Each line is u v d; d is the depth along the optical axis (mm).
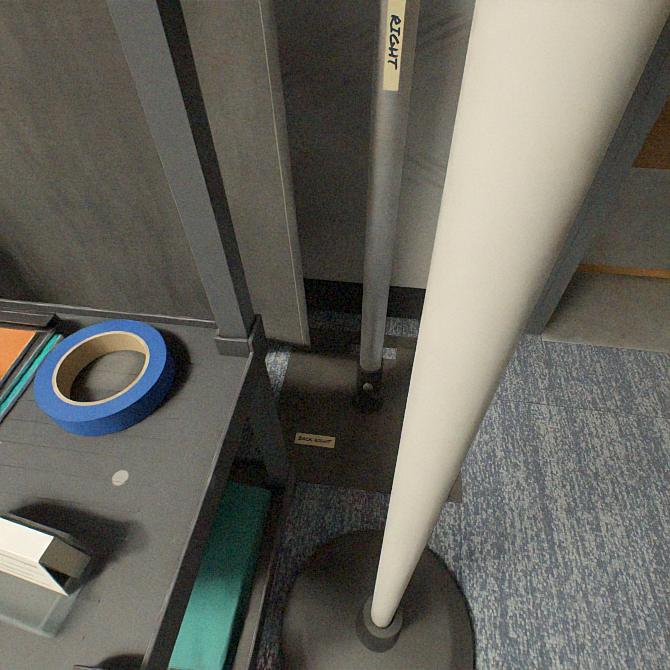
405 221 814
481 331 94
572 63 54
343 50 614
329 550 657
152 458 351
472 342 97
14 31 419
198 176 279
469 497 739
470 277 85
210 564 579
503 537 696
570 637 609
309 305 1026
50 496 332
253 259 627
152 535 313
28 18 409
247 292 389
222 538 601
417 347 120
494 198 71
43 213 610
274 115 449
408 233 834
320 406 854
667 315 1001
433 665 549
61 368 385
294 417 838
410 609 584
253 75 426
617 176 682
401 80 400
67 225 616
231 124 479
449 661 554
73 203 578
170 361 399
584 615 626
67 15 405
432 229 819
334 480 756
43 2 399
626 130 630
